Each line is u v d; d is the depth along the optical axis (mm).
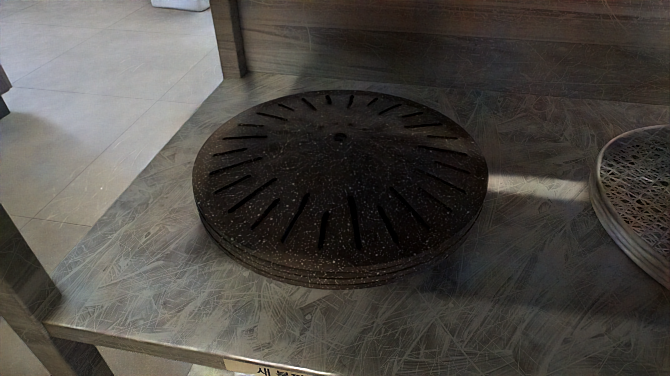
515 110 576
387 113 497
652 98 581
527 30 558
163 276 366
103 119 1545
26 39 2144
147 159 1355
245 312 338
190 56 1969
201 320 333
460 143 465
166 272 369
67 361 367
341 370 301
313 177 399
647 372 299
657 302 343
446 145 455
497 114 568
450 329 325
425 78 625
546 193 445
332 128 455
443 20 570
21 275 311
